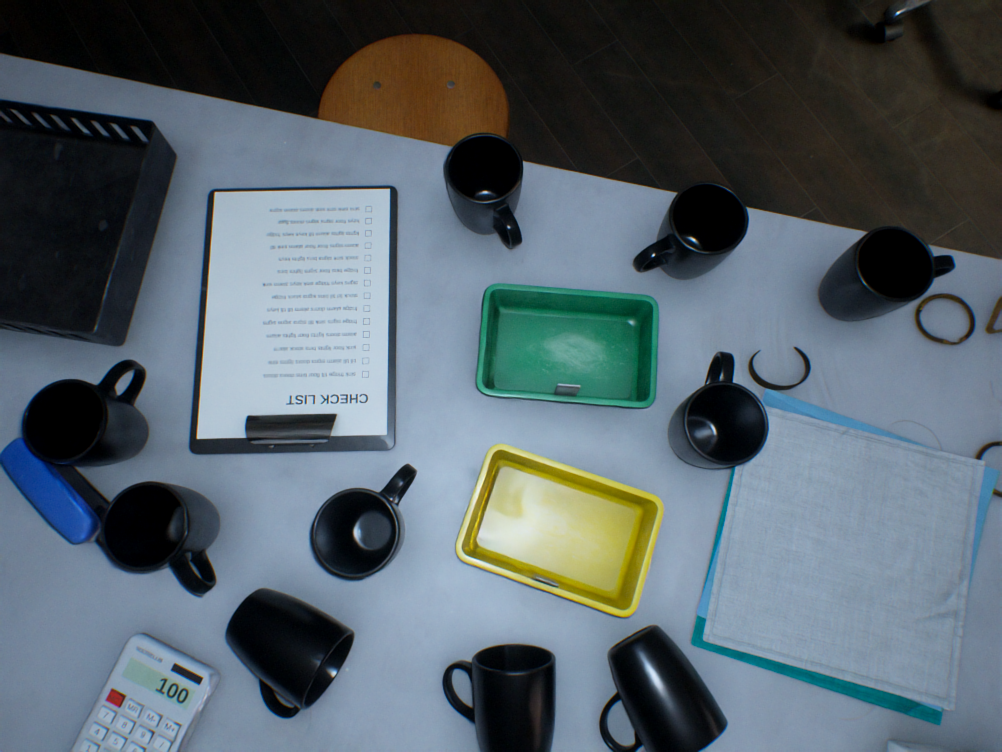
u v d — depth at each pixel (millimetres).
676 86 1746
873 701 688
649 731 622
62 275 784
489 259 793
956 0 1803
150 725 670
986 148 1710
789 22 1788
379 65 1169
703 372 764
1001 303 770
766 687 693
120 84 842
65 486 684
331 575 716
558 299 745
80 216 799
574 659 699
